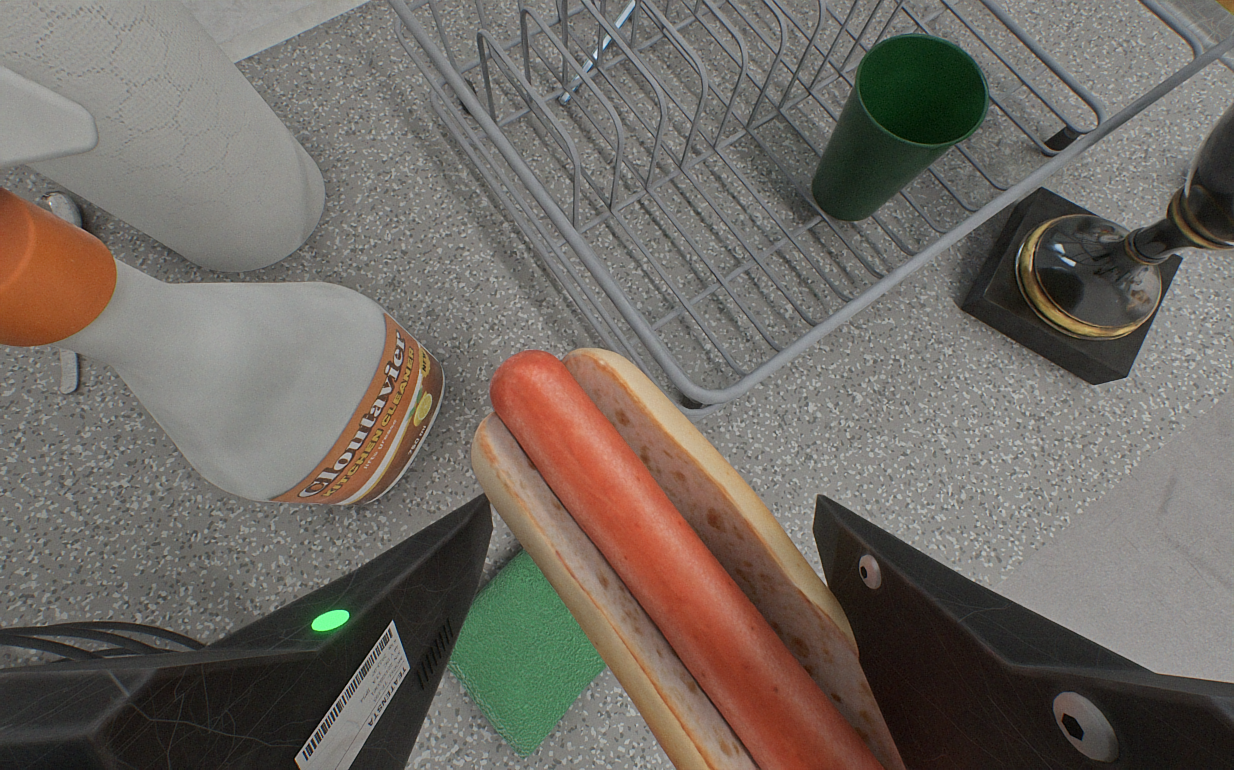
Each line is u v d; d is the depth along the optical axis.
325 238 0.362
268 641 0.071
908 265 0.235
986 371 0.359
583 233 0.370
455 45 0.403
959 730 0.075
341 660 0.074
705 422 0.342
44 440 0.323
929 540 0.331
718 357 0.353
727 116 0.337
